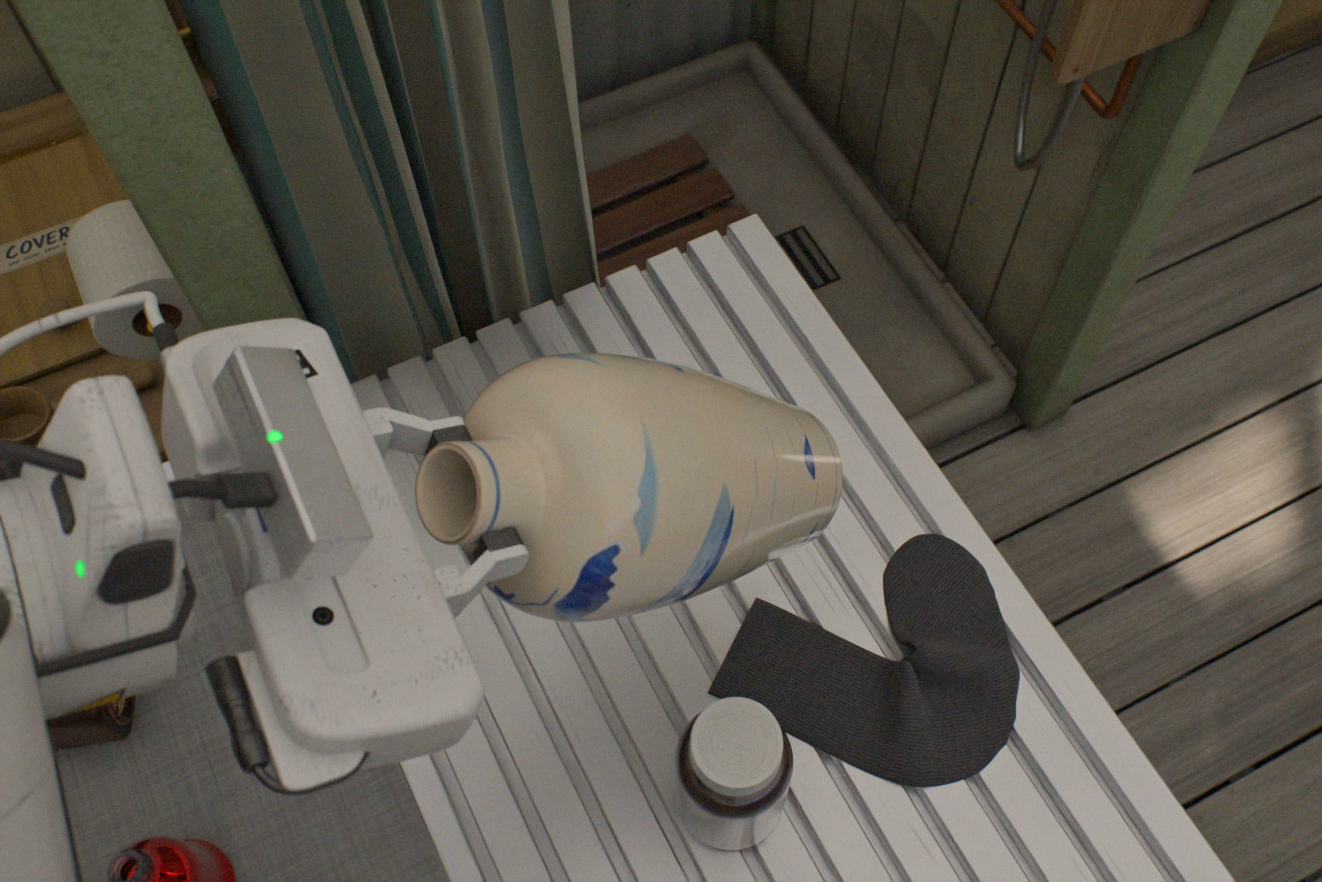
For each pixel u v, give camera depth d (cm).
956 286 202.2
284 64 82.5
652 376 58.1
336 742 45.1
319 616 47.6
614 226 206.5
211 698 81.3
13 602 41.6
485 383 93.3
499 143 91.6
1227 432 194.6
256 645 46.6
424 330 109.2
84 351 147.2
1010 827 77.2
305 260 91.2
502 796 78.3
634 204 208.8
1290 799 167.0
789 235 209.6
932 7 175.6
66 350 147.0
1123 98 140.6
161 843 70.8
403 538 50.6
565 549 54.5
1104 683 175.1
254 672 46.6
